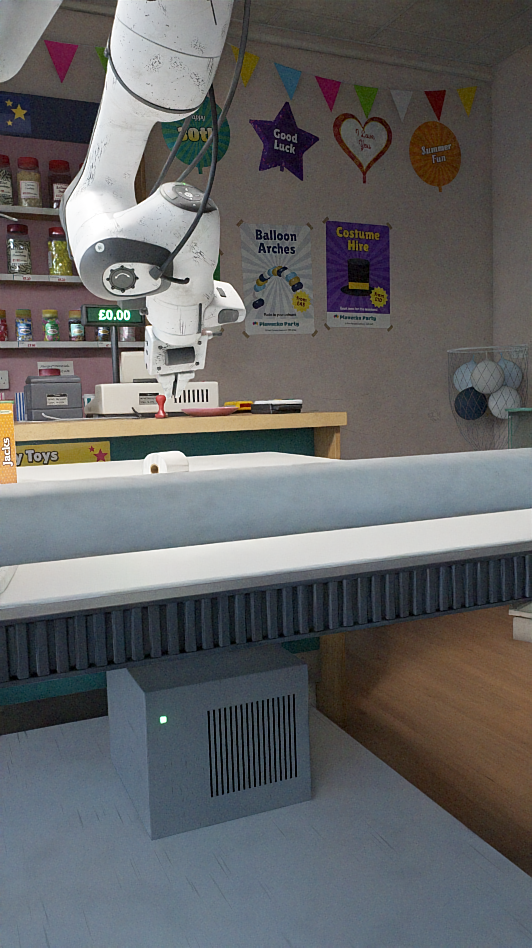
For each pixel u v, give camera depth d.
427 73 4.546
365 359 4.507
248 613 0.558
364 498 0.194
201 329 1.029
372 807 1.378
